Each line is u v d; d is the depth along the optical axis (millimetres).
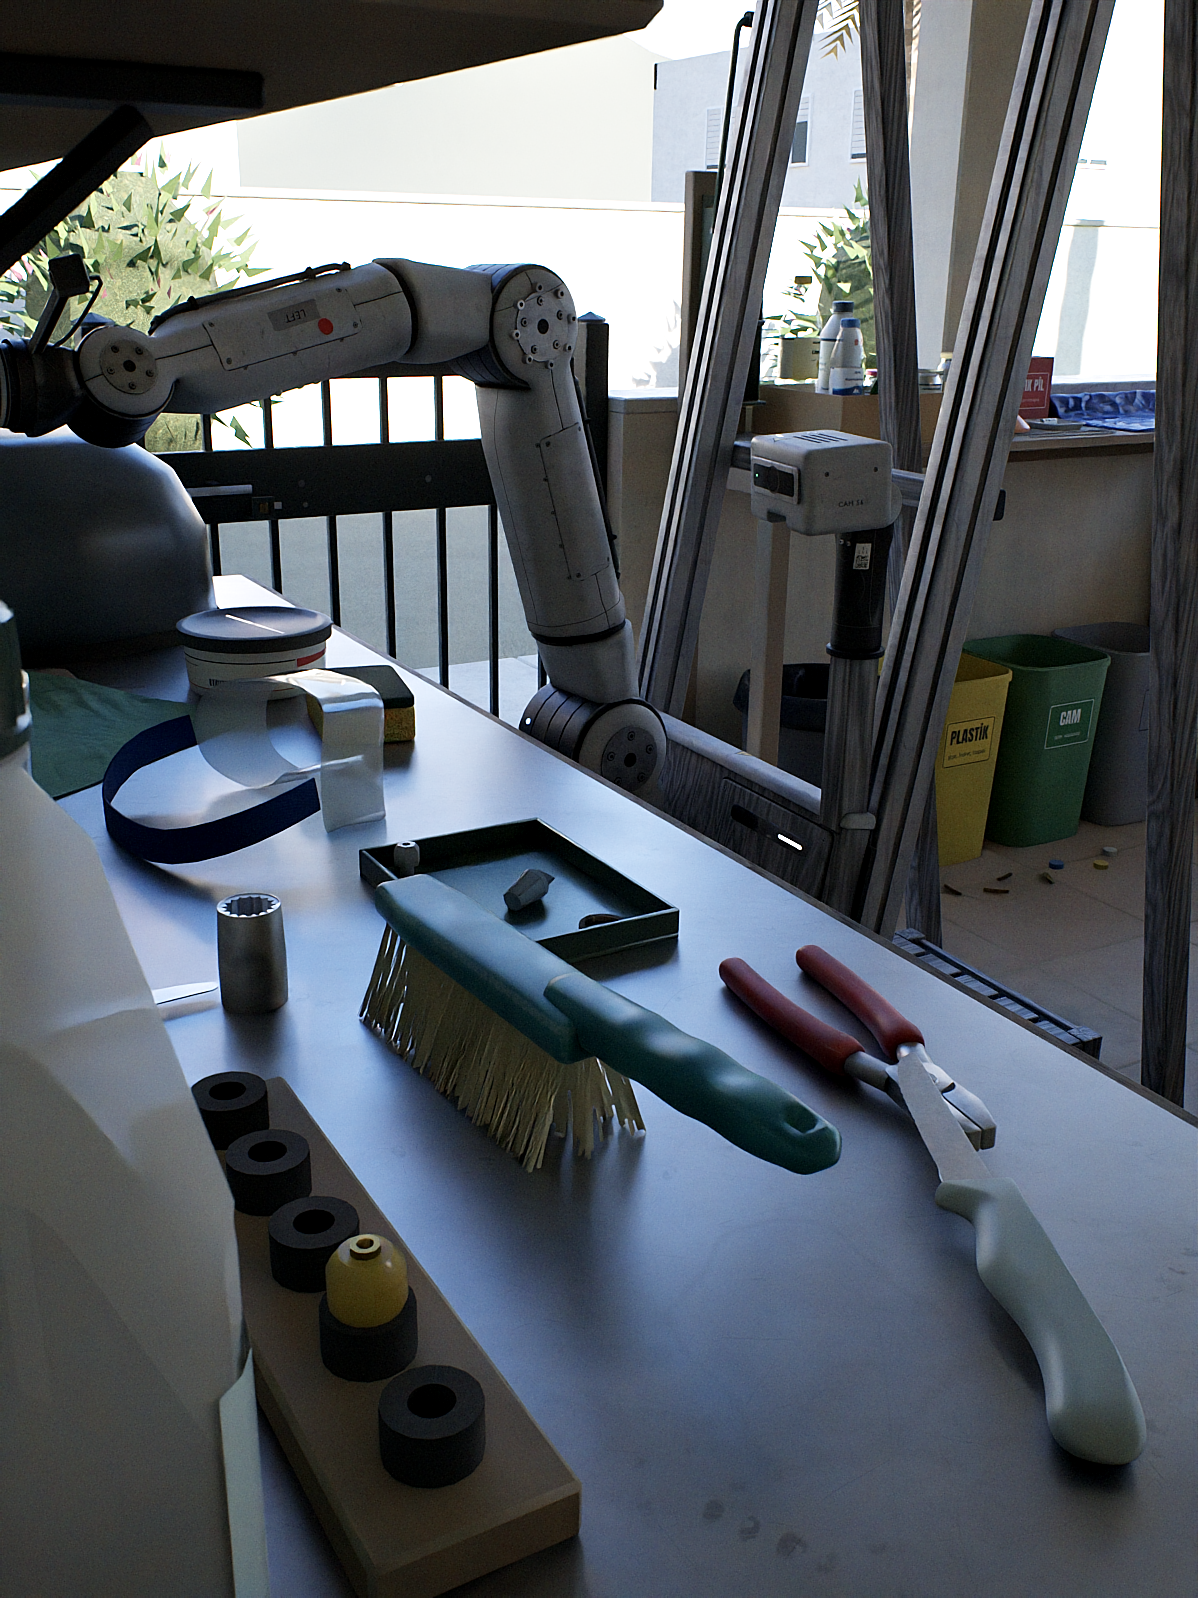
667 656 1728
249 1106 538
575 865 835
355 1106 602
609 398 2832
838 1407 447
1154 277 13139
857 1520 407
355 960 727
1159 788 1602
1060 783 3222
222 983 674
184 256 7647
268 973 670
